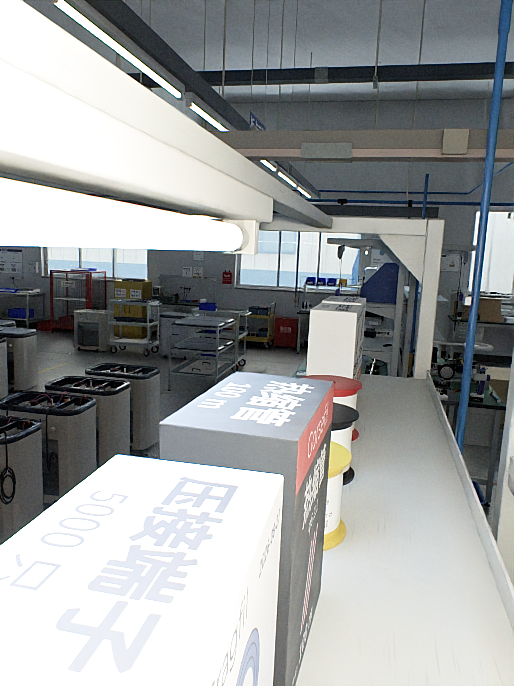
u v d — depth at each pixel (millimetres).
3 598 170
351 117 9665
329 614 476
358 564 554
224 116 3682
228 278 10559
